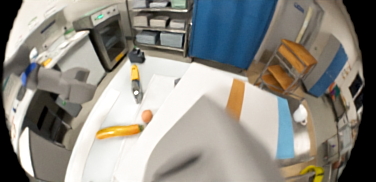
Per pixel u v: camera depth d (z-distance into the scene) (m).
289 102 0.499
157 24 1.705
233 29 1.262
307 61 0.719
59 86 0.176
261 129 0.154
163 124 0.161
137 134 0.374
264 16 0.975
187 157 0.056
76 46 0.909
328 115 1.203
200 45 1.585
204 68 0.247
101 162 0.277
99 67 1.446
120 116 0.412
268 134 0.147
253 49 1.386
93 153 0.290
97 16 1.004
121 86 0.511
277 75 1.258
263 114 0.173
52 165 0.256
